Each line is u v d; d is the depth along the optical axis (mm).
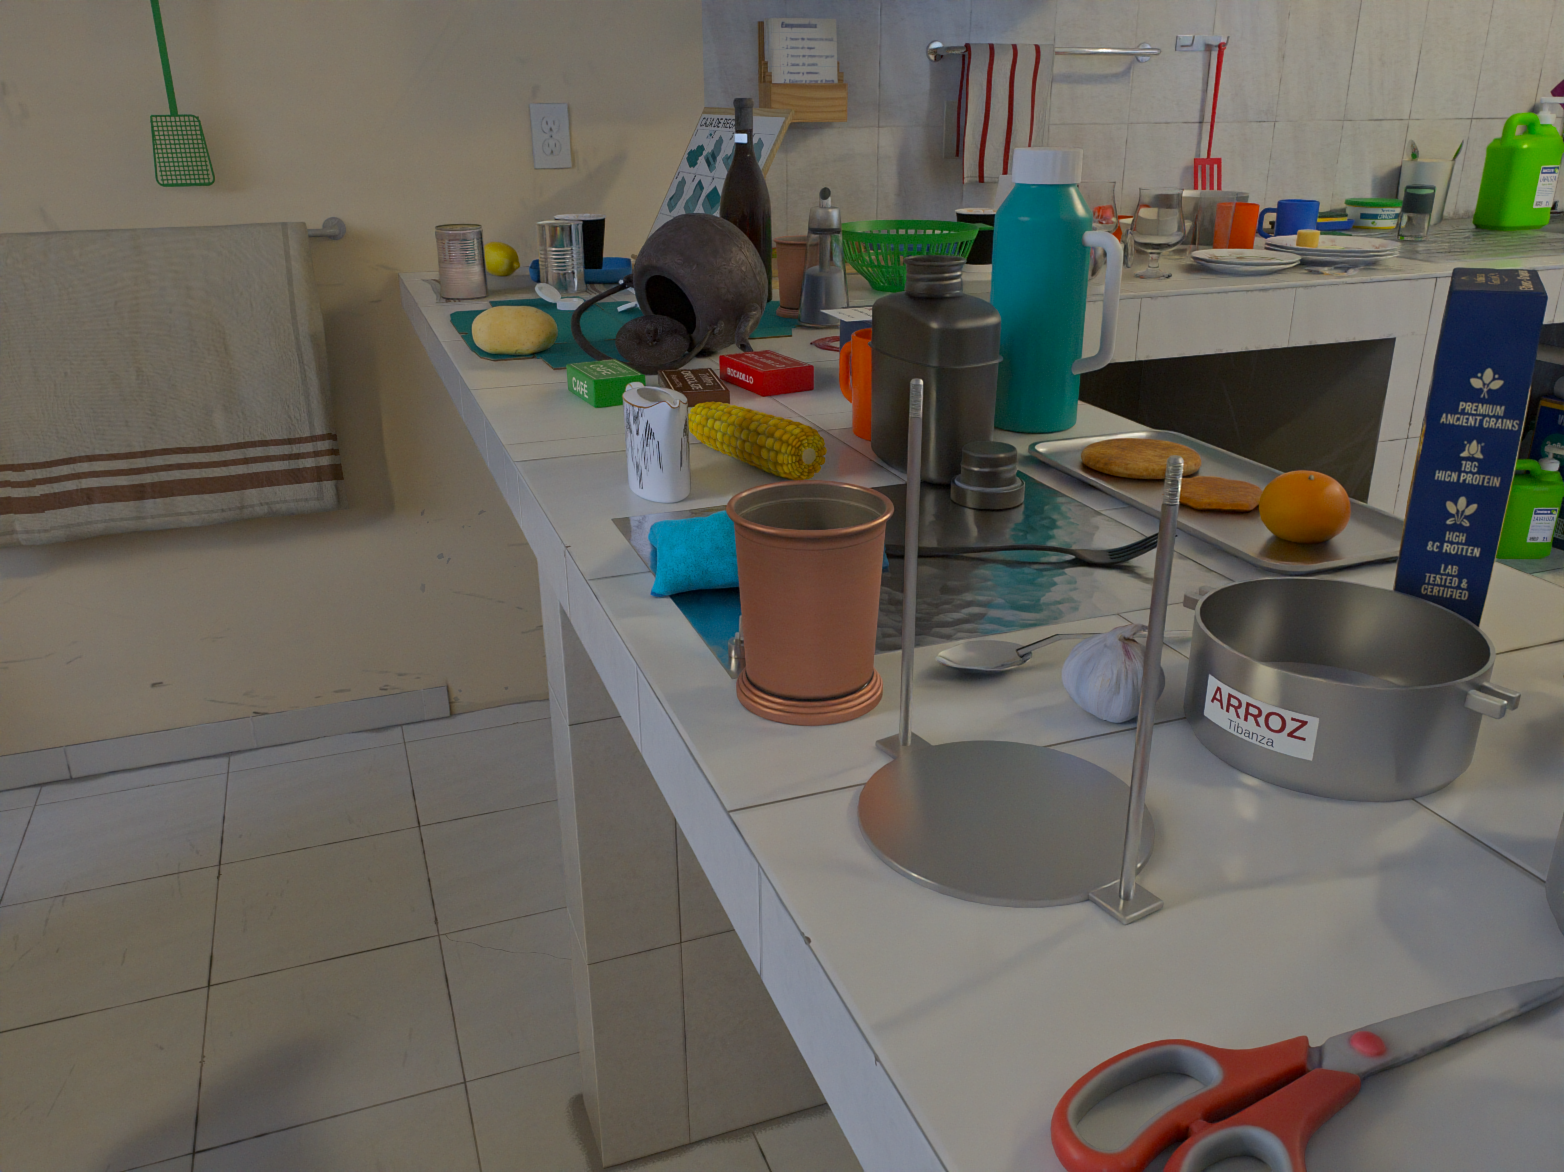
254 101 2105
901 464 1052
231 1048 1702
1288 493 877
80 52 1996
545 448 1145
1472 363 647
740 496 652
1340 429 2386
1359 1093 404
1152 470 1024
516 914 1978
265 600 2397
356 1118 1585
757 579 624
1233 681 584
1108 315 1133
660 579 795
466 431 2424
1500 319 635
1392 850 533
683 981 1451
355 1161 1521
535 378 1426
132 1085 1639
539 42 2231
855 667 643
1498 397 647
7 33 1954
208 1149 1539
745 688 661
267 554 2369
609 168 2350
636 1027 1450
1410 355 2259
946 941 478
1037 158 1108
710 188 2126
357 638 2488
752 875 538
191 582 2337
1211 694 600
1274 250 2344
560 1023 1745
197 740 2436
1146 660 458
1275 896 503
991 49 2457
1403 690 544
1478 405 652
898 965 465
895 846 531
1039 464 1088
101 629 2309
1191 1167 365
